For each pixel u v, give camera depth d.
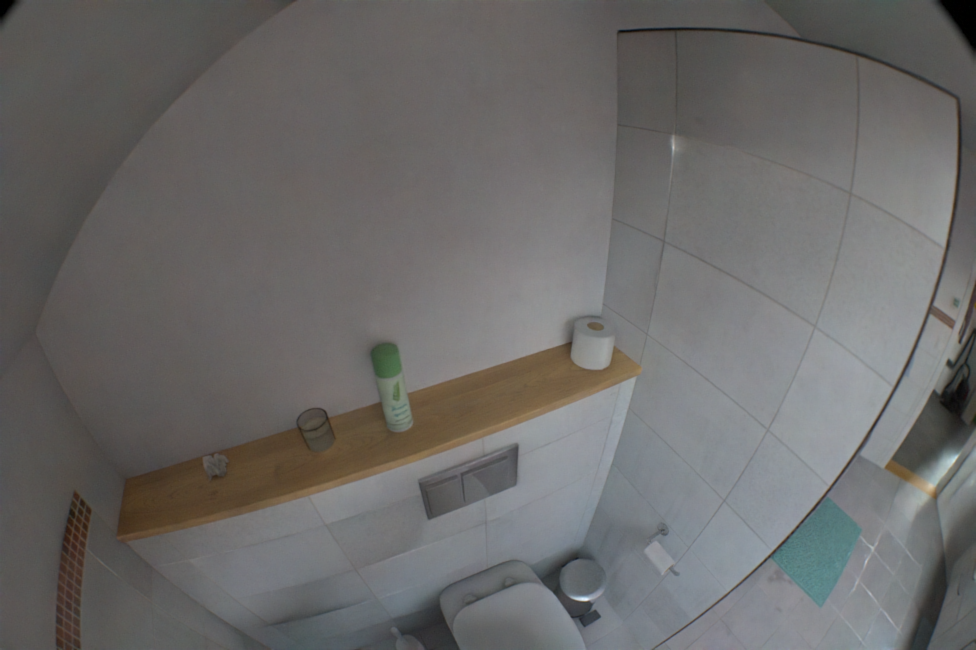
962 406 1.677
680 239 0.750
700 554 0.901
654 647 1.257
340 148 0.590
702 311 0.755
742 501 0.740
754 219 0.560
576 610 1.379
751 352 0.657
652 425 1.010
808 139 0.386
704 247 0.697
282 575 0.850
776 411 0.623
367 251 0.721
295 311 0.717
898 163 0.242
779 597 1.278
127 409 0.616
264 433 0.823
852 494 1.622
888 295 0.341
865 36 0.405
